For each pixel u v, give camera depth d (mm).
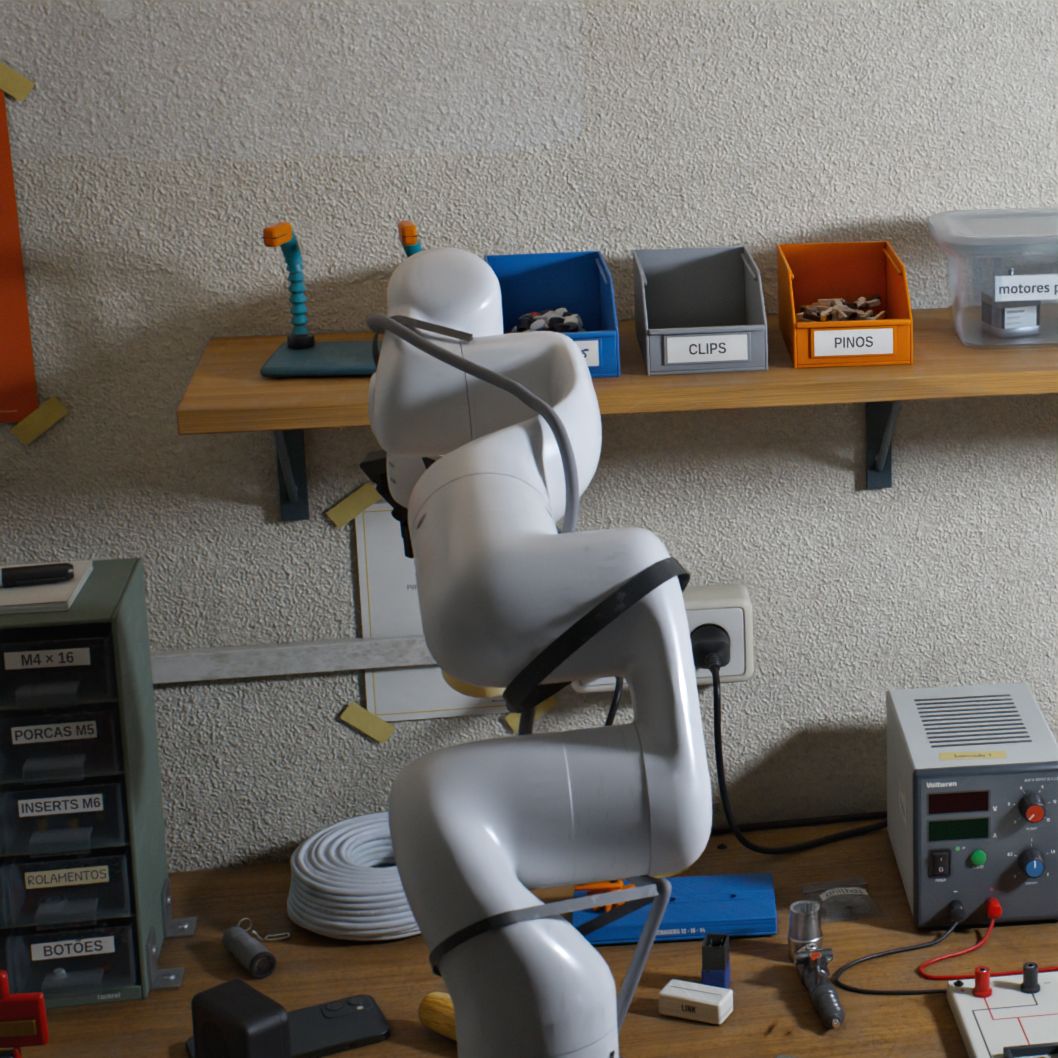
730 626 2253
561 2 2131
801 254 2166
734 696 2321
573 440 1516
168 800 2252
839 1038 1957
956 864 2113
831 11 2172
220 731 2244
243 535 2202
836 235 2224
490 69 2135
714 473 2262
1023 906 2132
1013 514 2323
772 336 2144
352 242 2152
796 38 2173
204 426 1911
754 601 2300
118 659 1962
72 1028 1994
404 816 1300
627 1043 1953
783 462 2270
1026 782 2102
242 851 2276
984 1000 1981
